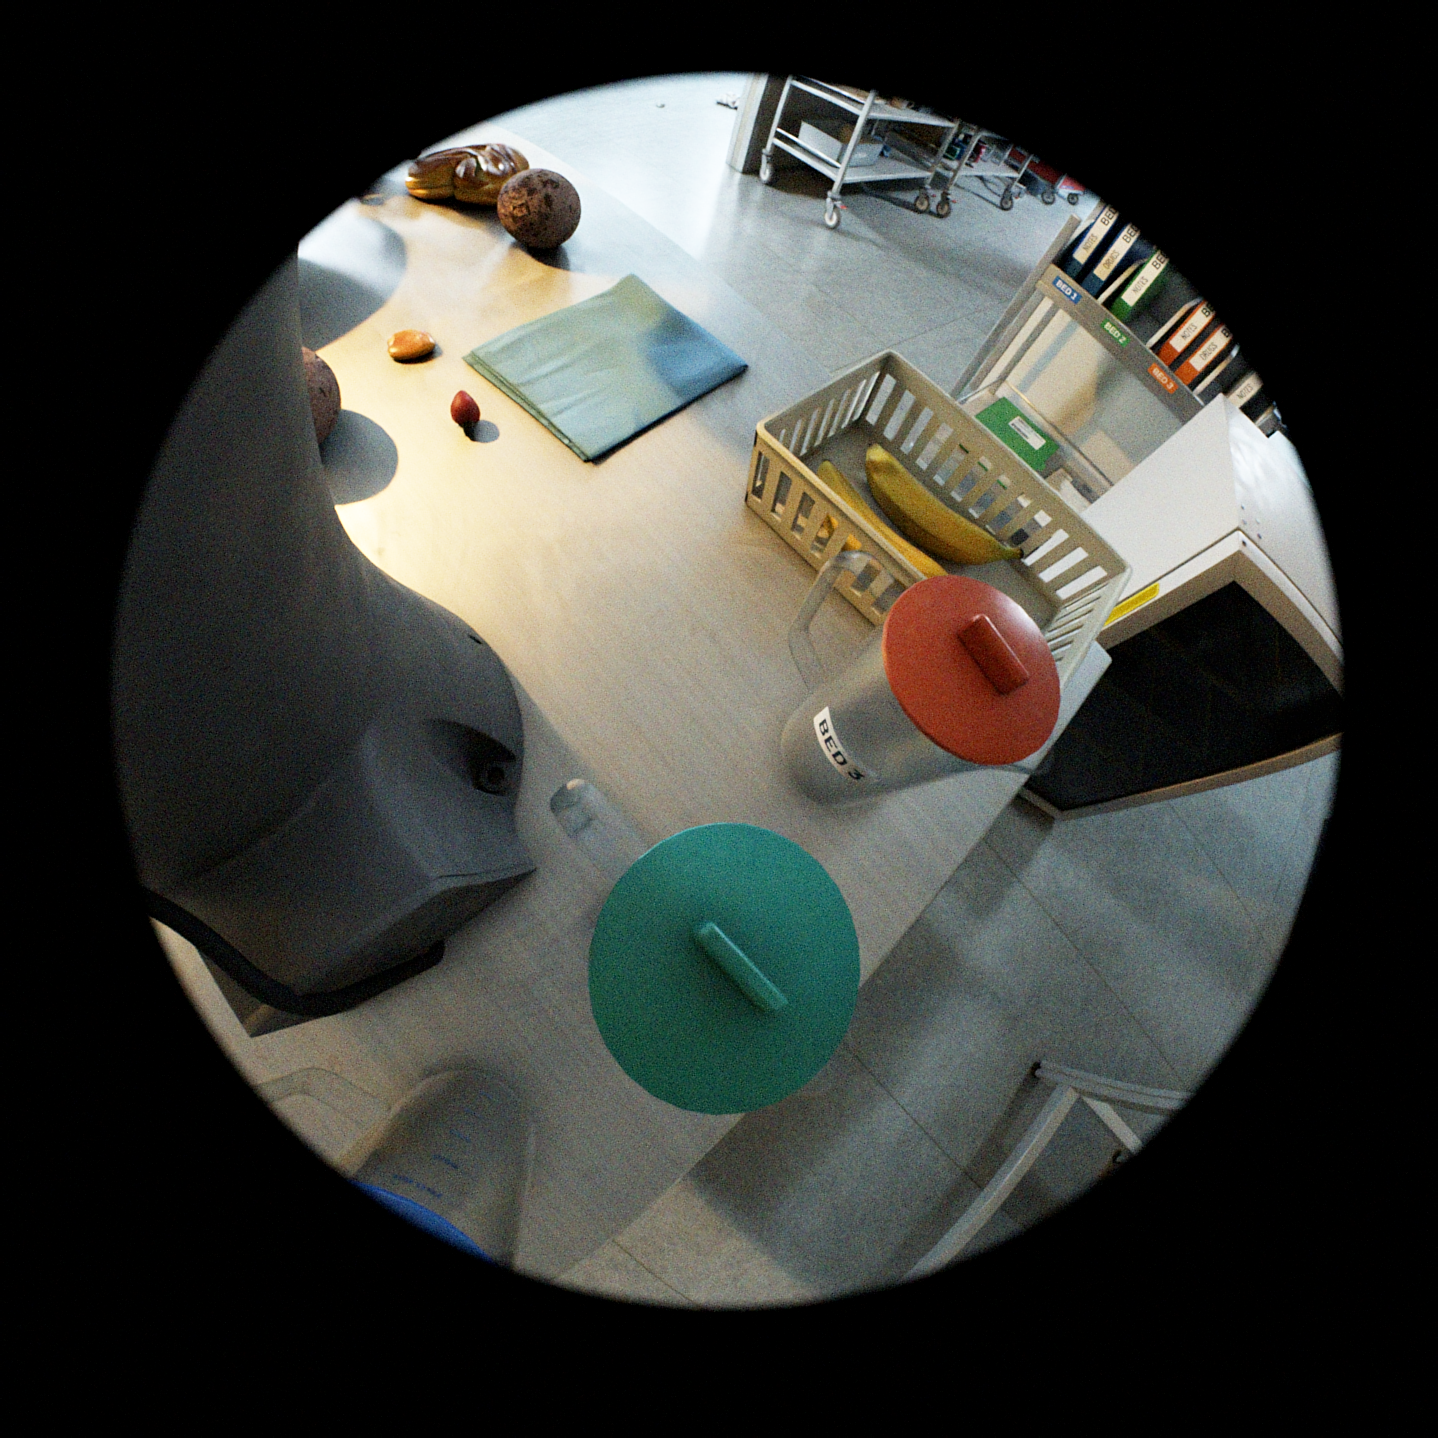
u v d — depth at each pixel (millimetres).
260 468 90
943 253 2400
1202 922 1389
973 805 398
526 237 490
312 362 338
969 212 2717
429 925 216
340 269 459
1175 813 1499
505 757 327
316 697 153
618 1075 289
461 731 275
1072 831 1394
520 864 294
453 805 251
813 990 173
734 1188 948
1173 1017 1266
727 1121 292
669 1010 162
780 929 177
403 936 195
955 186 2856
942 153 2224
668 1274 858
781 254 2062
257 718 127
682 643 393
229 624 99
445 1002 283
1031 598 482
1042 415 1604
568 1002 298
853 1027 1107
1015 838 1349
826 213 2192
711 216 2072
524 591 380
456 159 495
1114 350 1052
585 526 410
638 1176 271
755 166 2304
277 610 116
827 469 443
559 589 387
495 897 291
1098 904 1335
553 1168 264
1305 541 693
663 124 2389
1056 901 1312
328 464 382
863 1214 969
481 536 388
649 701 372
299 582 124
